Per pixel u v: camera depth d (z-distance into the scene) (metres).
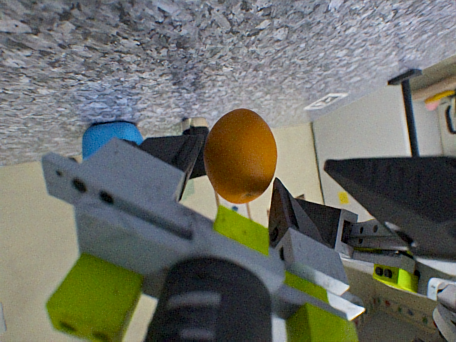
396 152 1.083
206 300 0.067
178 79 0.256
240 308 0.069
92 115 0.290
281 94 0.417
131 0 0.140
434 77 0.953
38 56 0.166
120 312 0.079
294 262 0.109
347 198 1.381
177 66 0.229
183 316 0.064
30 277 0.718
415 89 1.022
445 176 0.086
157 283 0.093
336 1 0.194
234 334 0.062
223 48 0.219
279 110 0.539
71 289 0.076
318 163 1.606
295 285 0.108
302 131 1.532
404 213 0.092
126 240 0.079
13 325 0.689
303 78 0.363
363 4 0.208
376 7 0.219
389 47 0.329
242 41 0.216
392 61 0.398
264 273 0.082
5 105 0.216
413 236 0.099
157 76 0.238
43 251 0.740
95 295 0.079
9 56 0.158
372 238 0.171
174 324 0.063
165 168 0.107
